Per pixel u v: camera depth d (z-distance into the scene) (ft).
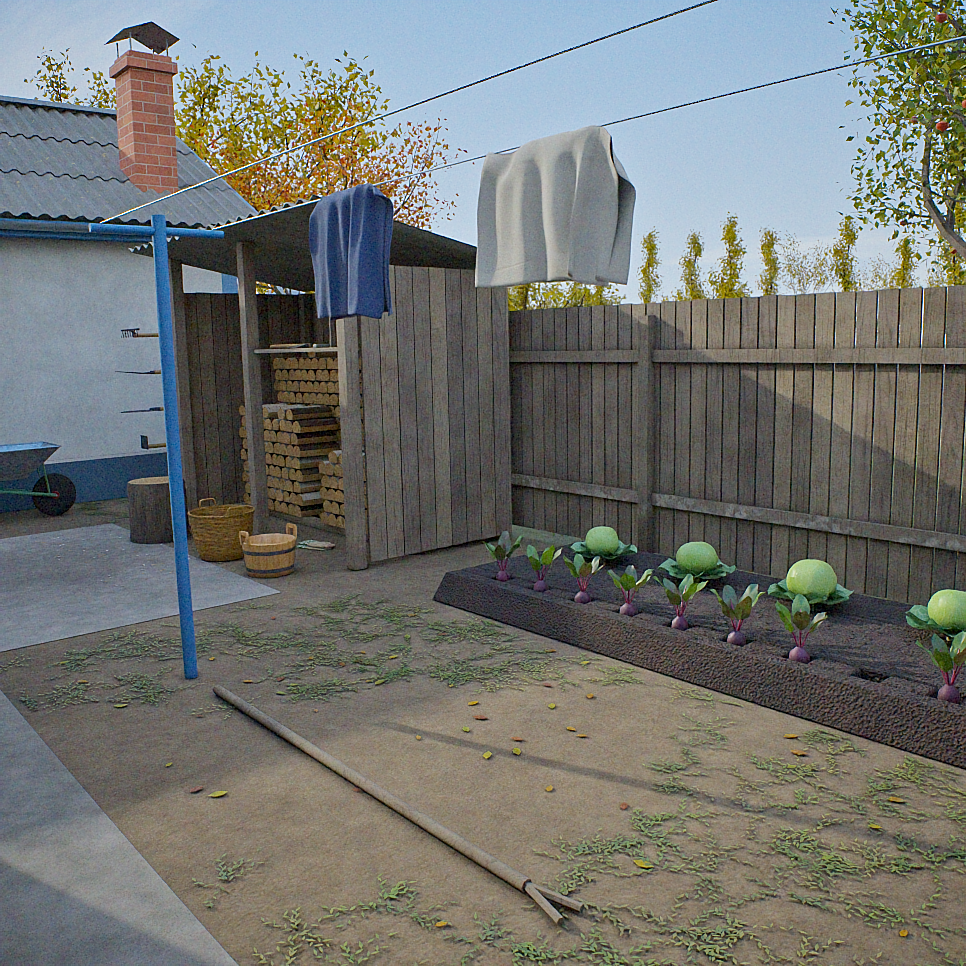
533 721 10.332
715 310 16.006
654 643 12.013
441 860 7.530
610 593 13.989
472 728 10.178
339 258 9.214
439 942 6.459
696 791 8.599
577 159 6.631
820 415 14.706
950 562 13.352
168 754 9.615
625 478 18.081
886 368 13.764
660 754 9.410
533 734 9.983
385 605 15.073
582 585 14.491
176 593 16.074
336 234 9.208
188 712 10.752
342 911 6.845
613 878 7.210
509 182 7.172
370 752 9.613
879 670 10.420
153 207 26.572
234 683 11.686
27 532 21.958
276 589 16.282
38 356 25.046
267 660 12.545
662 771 8.993
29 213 24.475
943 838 7.594
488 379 19.169
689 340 16.511
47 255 24.913
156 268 11.034
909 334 13.427
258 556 16.960
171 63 27.721
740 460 15.983
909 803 8.211
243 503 25.554
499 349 19.285
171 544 20.270
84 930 6.584
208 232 11.418
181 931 6.583
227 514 18.138
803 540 15.211
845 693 9.998
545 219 6.905
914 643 11.305
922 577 13.707
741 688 10.852
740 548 16.197
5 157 26.264
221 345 24.015
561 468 19.422
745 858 7.431
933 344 13.172
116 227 10.648
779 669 10.667
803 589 12.667
